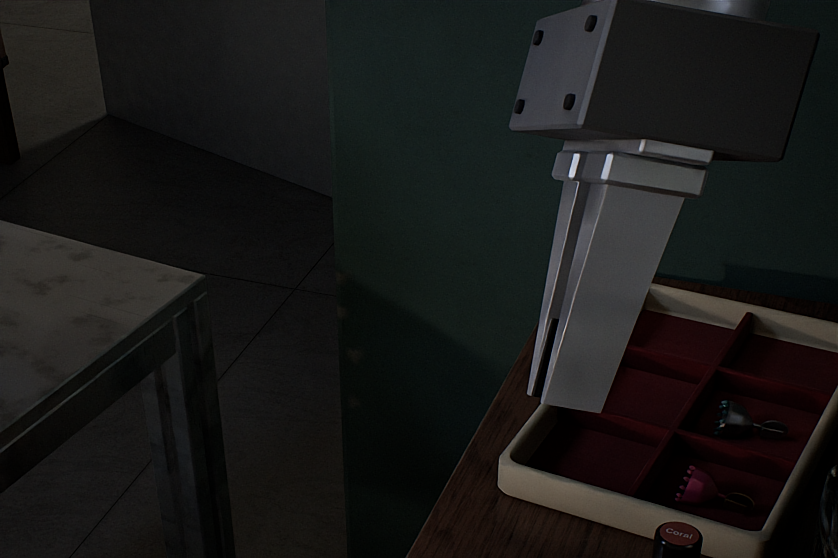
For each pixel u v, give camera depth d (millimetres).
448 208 999
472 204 989
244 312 2202
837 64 833
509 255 1002
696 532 646
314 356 2089
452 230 1009
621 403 830
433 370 1095
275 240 2388
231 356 2102
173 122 2715
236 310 2209
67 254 1054
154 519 1801
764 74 451
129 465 1897
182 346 1021
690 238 938
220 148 2653
